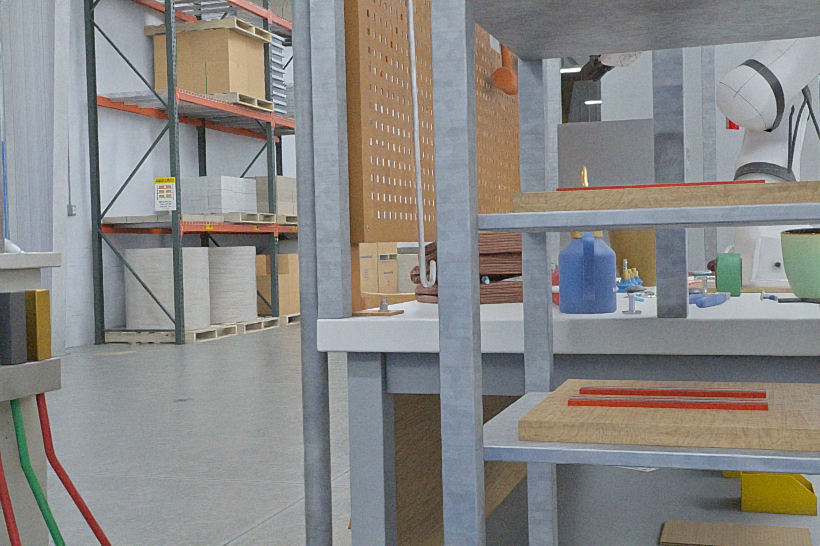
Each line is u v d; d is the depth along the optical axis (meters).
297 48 1.402
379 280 16.999
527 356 1.221
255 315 12.976
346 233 1.389
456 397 0.874
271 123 13.395
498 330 1.307
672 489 2.270
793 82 1.784
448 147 0.870
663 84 1.240
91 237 11.588
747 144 1.910
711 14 0.989
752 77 1.771
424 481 1.669
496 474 2.156
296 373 8.310
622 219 0.858
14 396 1.846
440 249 0.875
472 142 0.879
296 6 1.401
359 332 1.363
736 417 0.905
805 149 3.025
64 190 10.251
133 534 3.687
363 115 1.421
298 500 4.115
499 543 1.891
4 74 10.226
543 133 1.208
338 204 1.369
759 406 0.938
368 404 1.394
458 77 0.866
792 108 1.830
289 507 4.007
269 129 13.415
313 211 1.405
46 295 1.942
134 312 11.551
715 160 2.949
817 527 1.953
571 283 1.355
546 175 1.216
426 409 1.686
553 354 1.332
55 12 10.031
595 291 1.345
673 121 1.238
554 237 3.093
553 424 0.906
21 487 1.960
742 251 1.857
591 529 1.969
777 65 1.781
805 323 1.199
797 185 0.841
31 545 1.986
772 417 0.901
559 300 1.385
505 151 2.287
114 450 5.265
